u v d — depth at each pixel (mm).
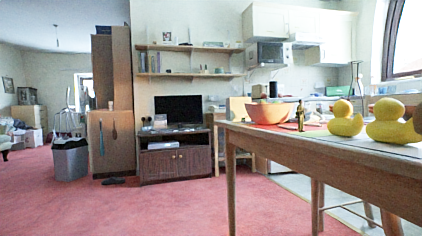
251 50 2832
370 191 433
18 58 5704
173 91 2792
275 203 1842
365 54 3036
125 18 3806
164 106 2586
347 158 411
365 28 3031
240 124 961
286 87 3227
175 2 2758
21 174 2975
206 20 2874
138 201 1967
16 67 5591
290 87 3246
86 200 2009
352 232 1403
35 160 3726
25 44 5264
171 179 2437
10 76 5372
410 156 340
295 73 3260
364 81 3056
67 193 2193
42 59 5915
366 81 3028
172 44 2647
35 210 1891
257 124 937
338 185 505
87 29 4252
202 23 2861
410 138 403
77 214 1748
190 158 2437
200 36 2861
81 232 1495
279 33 2811
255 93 2788
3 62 5258
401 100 1288
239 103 1153
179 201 1944
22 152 4524
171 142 2451
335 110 543
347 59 3128
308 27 2937
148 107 2717
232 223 1227
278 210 1718
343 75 3386
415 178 319
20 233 1604
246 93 3058
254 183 2324
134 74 2659
